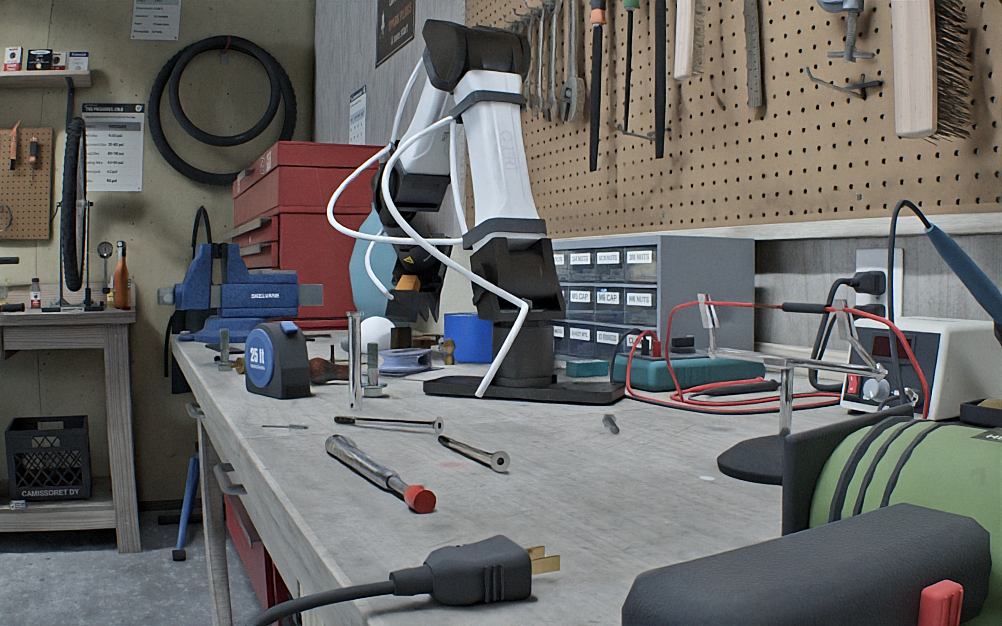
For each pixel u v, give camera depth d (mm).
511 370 814
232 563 2805
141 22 3265
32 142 3039
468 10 1918
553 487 479
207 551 1658
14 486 2726
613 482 489
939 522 221
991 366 654
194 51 3263
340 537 381
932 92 677
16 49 2913
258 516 882
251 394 841
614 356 887
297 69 3583
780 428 508
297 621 1562
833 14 911
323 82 3420
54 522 2732
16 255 3096
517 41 904
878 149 866
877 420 301
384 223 1146
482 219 859
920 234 815
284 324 819
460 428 667
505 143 862
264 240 2028
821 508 276
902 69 704
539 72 1546
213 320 1508
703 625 185
